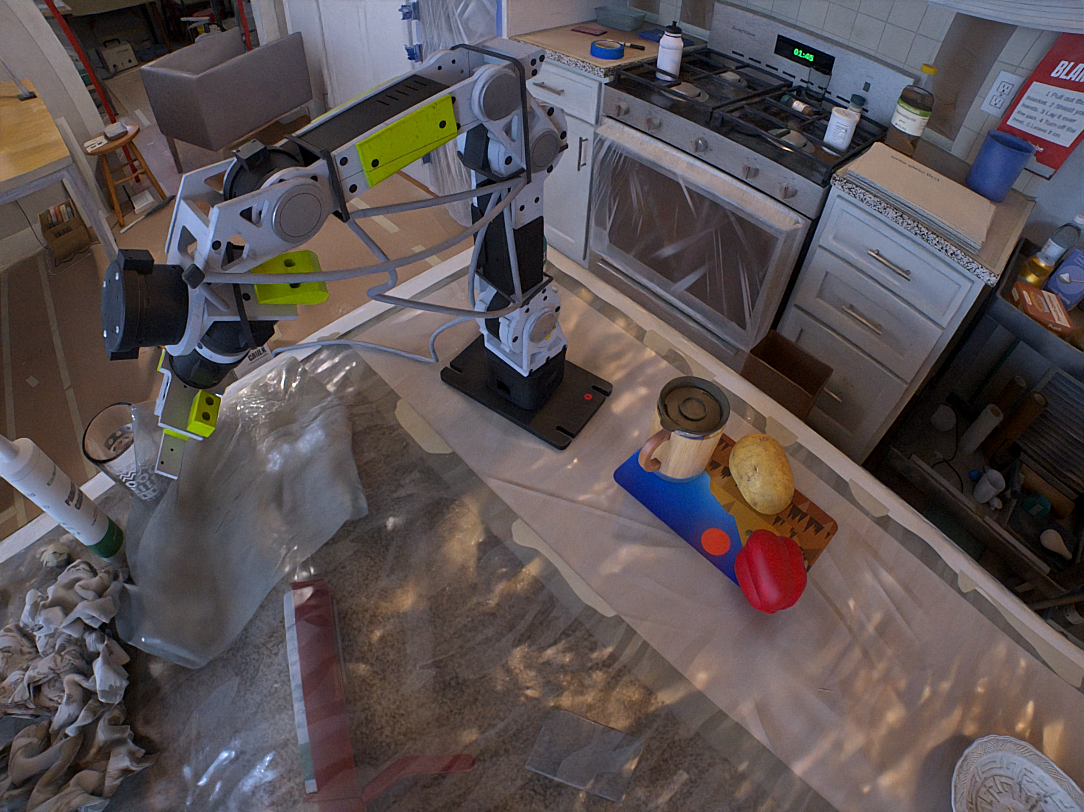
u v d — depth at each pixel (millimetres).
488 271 637
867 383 1536
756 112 1476
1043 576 1348
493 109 423
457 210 2497
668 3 1899
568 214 2144
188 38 5031
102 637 544
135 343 332
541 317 663
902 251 1240
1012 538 1423
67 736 479
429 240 2518
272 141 3210
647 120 1563
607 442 762
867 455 1685
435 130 403
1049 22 940
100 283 2387
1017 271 1296
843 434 1698
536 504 704
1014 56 1194
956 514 1531
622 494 715
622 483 723
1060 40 1091
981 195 1286
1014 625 587
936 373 1778
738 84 1597
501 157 481
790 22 1607
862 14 1413
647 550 669
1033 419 1481
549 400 789
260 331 387
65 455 1774
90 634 537
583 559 661
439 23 1883
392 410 786
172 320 341
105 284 330
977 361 1762
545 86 1834
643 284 2024
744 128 1461
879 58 1460
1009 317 1128
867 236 1295
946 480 1622
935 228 1141
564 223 2191
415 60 2201
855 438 1666
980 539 1490
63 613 532
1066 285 1169
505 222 523
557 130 498
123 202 2863
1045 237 1362
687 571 653
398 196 2748
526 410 778
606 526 688
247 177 350
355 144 366
